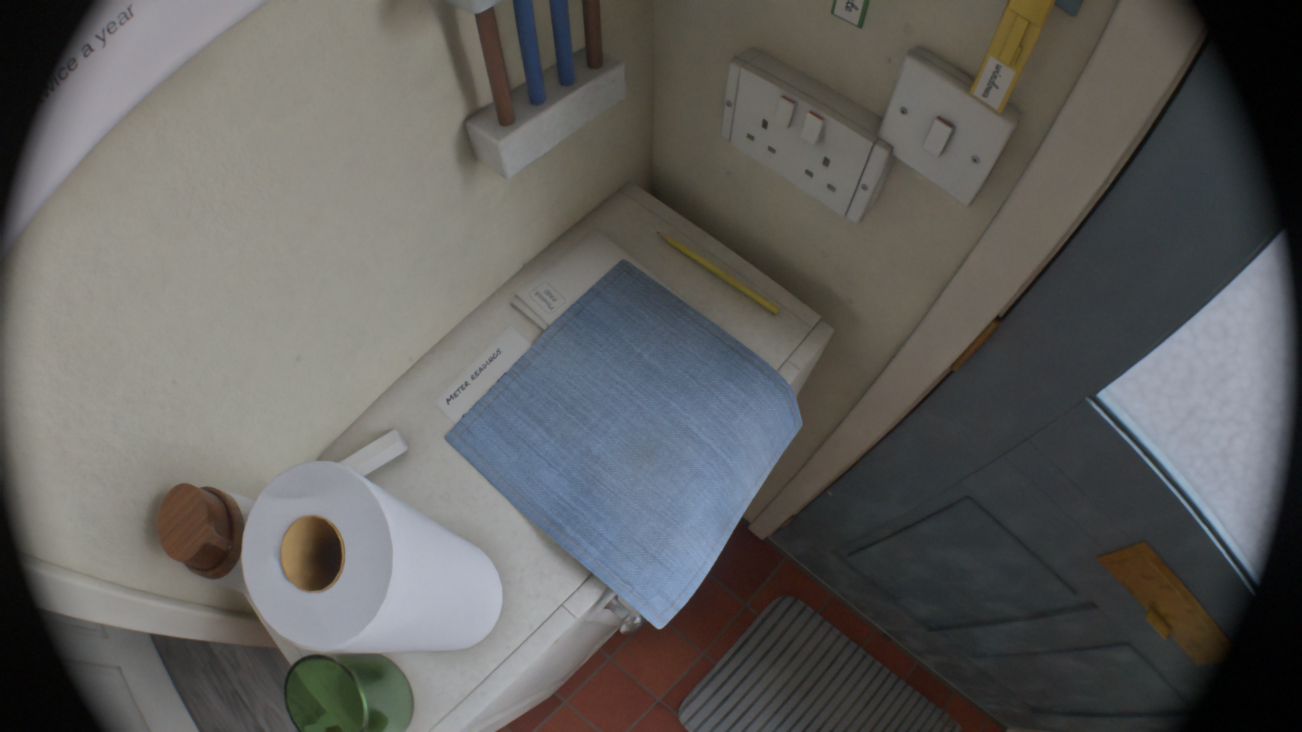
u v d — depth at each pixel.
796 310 0.569
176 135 0.220
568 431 0.512
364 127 0.332
